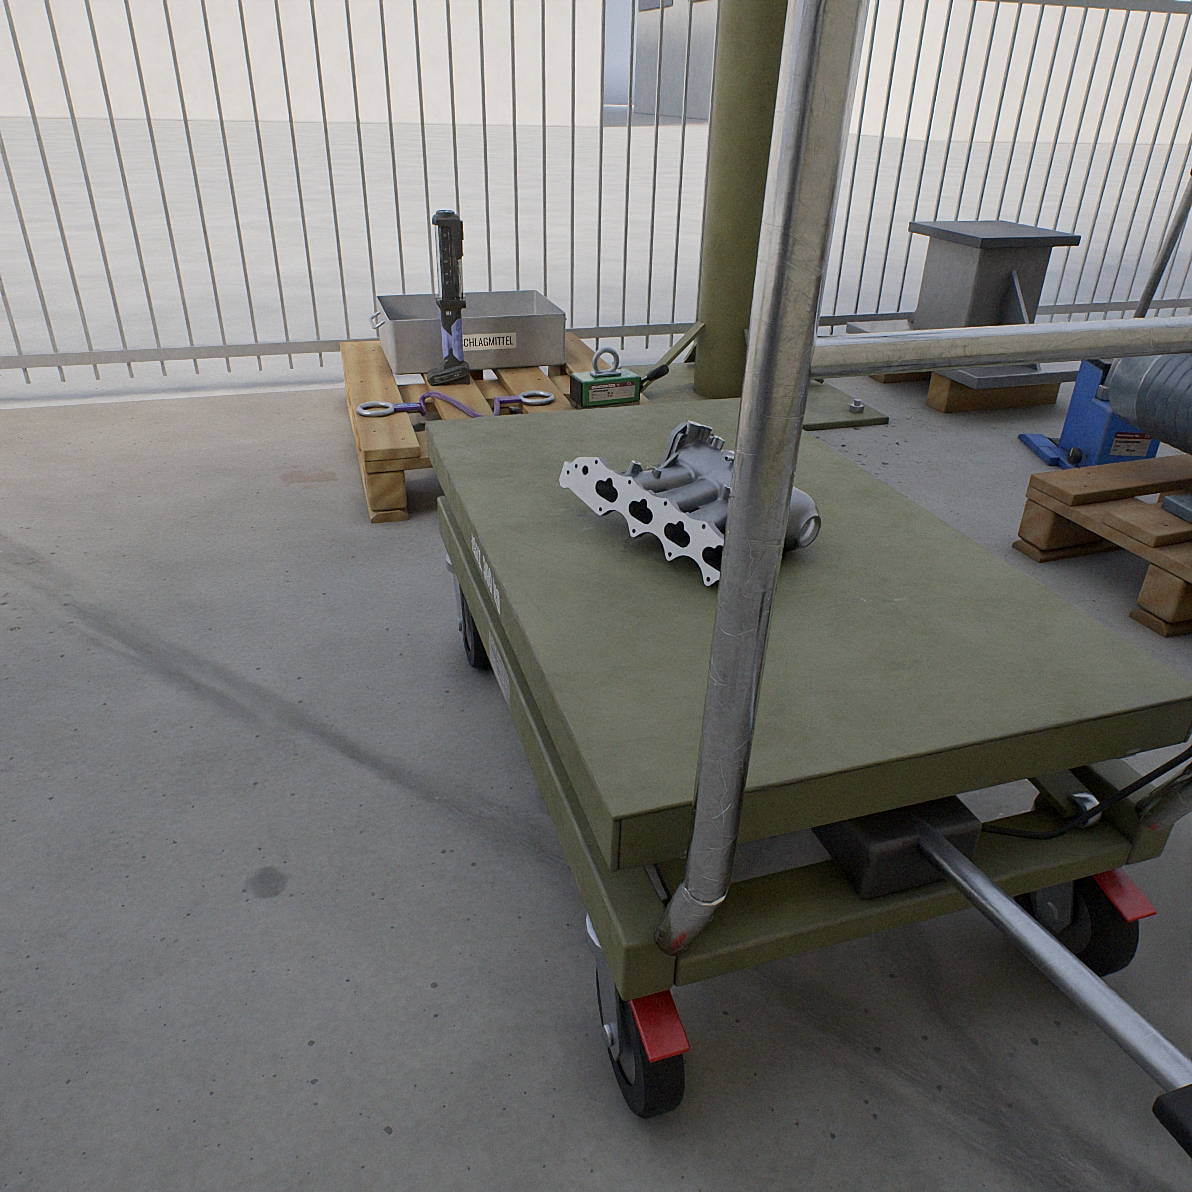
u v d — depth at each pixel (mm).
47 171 2026
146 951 859
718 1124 730
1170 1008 834
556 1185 686
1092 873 766
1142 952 888
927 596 860
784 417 388
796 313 365
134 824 1004
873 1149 716
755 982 847
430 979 841
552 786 783
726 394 2359
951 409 2385
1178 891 958
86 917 892
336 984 833
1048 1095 758
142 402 2291
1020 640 795
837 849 725
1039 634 805
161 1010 806
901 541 965
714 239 2213
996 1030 810
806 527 941
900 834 689
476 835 1003
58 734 1137
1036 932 588
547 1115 733
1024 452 2136
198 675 1256
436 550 1610
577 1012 815
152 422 2162
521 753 1128
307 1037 787
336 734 1151
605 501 949
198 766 1091
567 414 1308
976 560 930
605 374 1846
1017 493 1913
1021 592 872
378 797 1052
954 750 666
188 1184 680
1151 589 1423
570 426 1263
